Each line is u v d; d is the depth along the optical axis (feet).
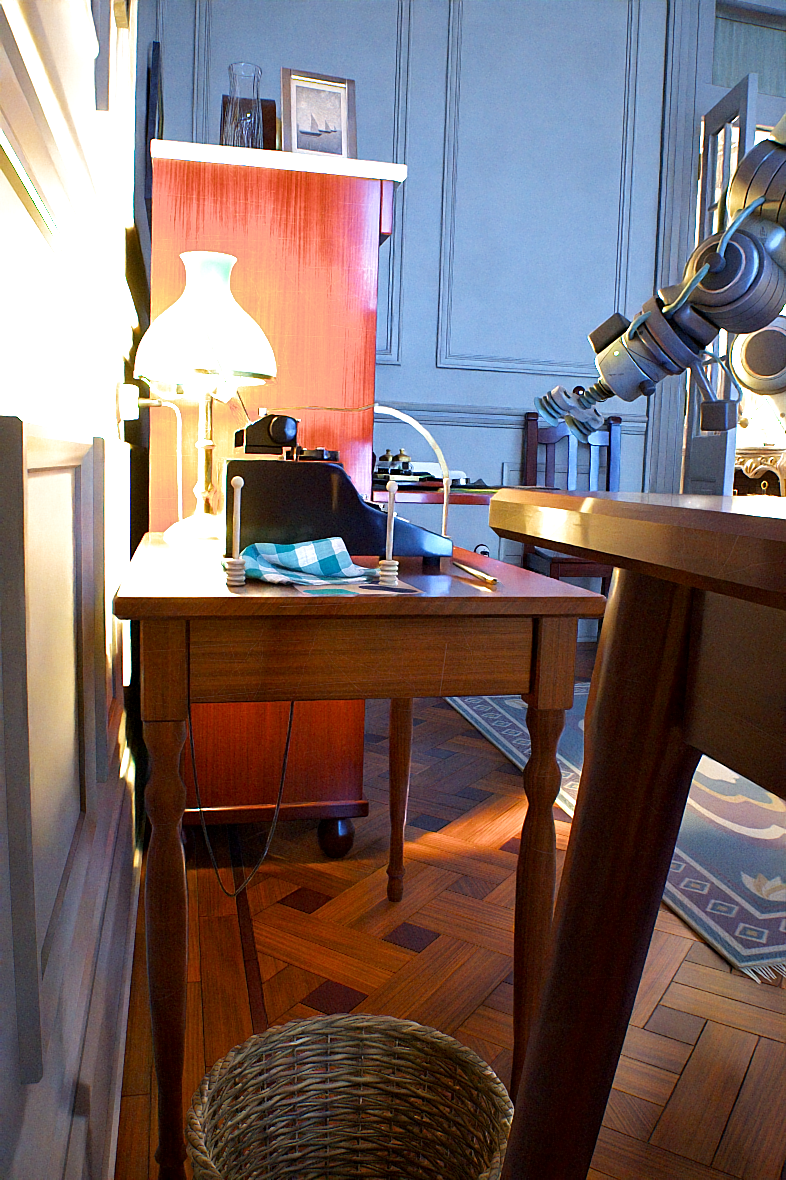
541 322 13.426
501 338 13.319
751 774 0.980
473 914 5.396
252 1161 2.715
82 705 3.302
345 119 5.687
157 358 4.469
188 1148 2.267
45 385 2.470
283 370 5.521
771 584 0.699
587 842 1.227
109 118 3.711
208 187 5.277
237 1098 2.657
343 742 5.926
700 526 0.801
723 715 1.034
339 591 2.989
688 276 2.382
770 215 2.269
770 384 3.534
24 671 1.912
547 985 1.309
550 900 3.297
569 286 13.452
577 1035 1.271
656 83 13.340
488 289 13.176
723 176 12.869
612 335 2.603
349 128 5.677
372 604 2.896
